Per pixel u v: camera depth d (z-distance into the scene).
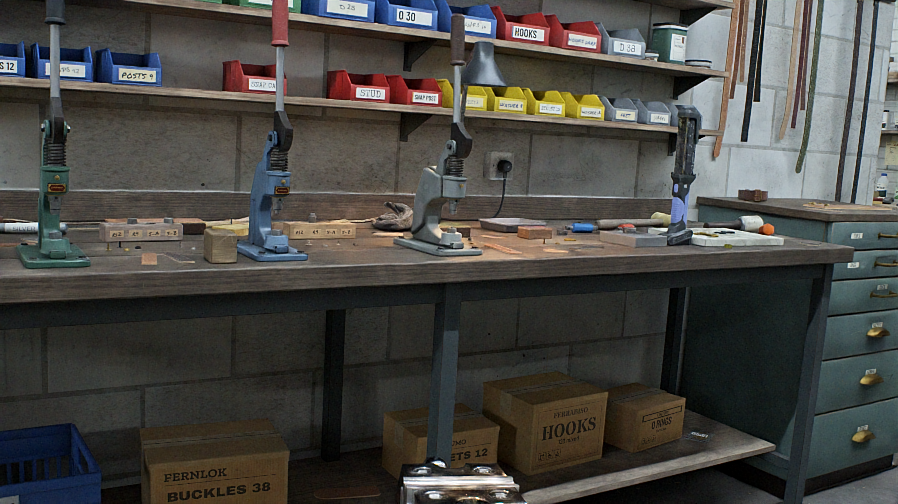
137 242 1.649
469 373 2.573
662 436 2.531
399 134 2.325
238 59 2.058
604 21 2.642
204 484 1.782
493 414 2.358
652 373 3.000
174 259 1.473
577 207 2.671
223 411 2.175
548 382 2.426
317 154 2.206
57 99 1.325
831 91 3.303
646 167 2.832
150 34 1.942
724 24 2.927
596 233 2.312
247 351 2.186
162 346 2.066
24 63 1.659
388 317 2.395
